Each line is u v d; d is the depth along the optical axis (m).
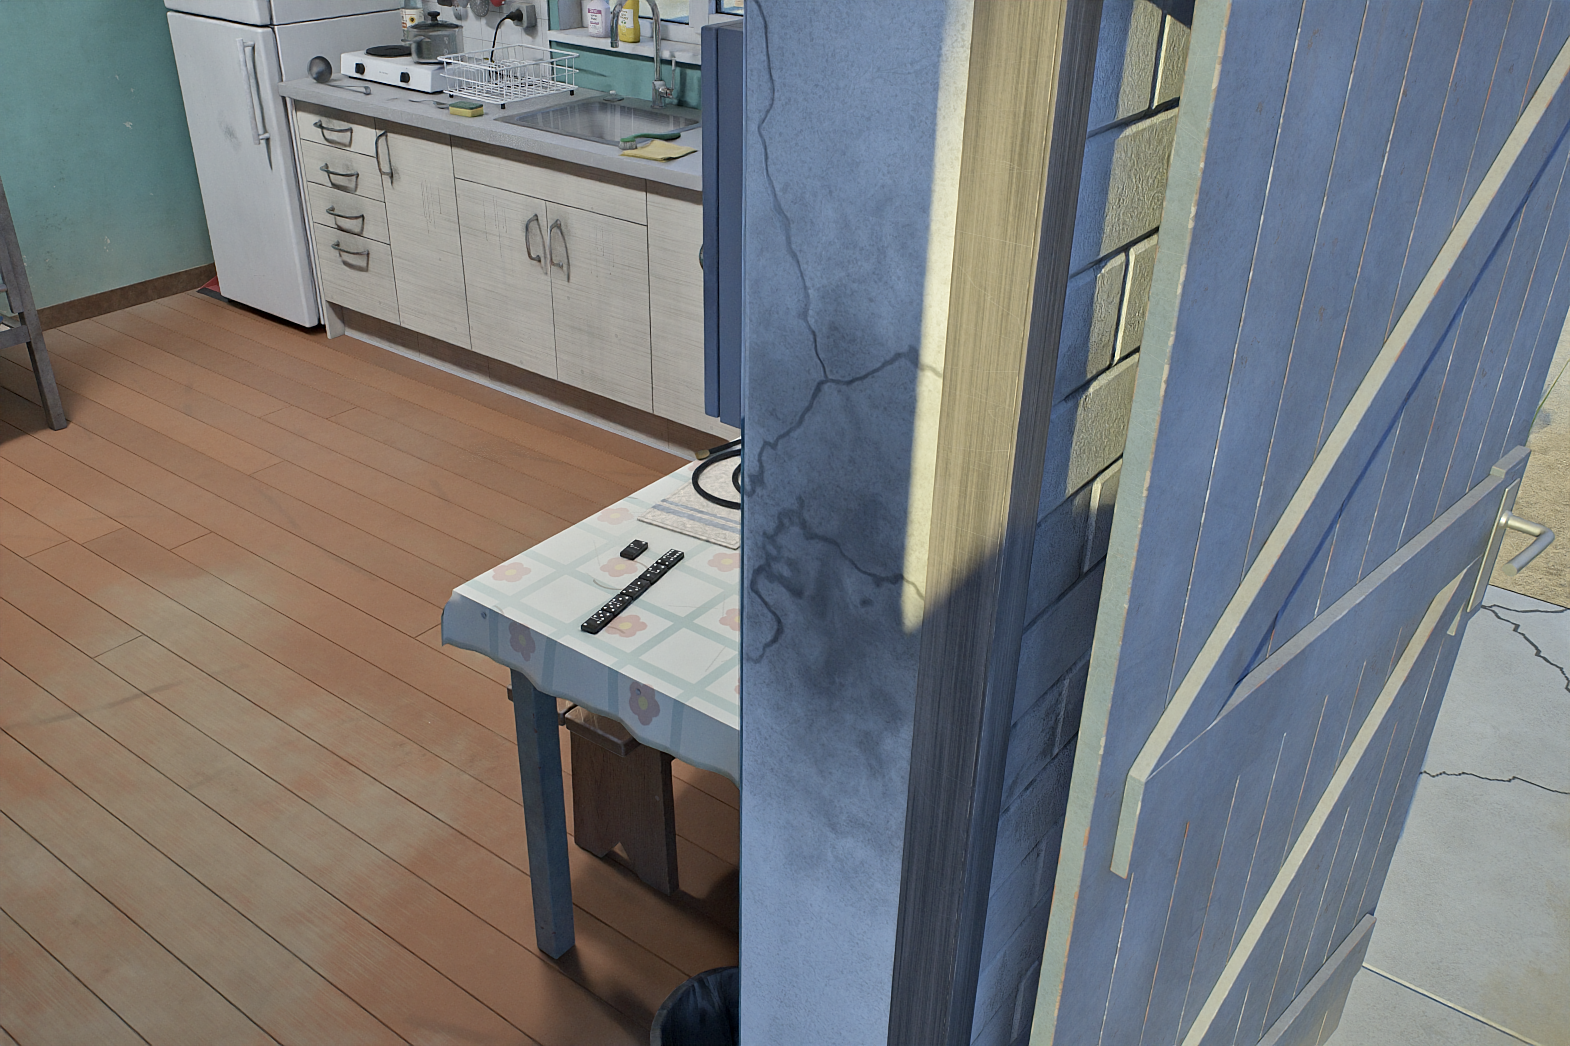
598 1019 2.230
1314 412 1.129
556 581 2.015
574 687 1.880
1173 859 1.289
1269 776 1.419
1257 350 0.999
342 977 2.297
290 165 4.608
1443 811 2.728
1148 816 1.144
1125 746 1.095
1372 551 1.393
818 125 0.953
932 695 1.094
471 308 4.329
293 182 4.637
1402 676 1.623
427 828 2.627
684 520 2.181
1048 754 1.252
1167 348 0.898
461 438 4.179
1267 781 1.420
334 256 4.678
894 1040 1.301
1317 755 1.525
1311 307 1.043
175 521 3.682
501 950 2.357
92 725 2.890
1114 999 1.314
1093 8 0.838
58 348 4.765
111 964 2.313
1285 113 0.892
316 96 4.330
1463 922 2.460
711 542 2.124
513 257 4.110
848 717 1.170
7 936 2.364
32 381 4.504
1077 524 1.129
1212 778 1.231
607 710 1.858
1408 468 1.379
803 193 0.984
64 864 2.525
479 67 4.093
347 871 2.519
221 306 5.170
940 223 0.923
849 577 1.105
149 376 4.560
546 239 3.989
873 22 0.895
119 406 4.341
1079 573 1.175
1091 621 1.232
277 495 3.826
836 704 1.173
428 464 4.017
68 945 2.348
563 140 3.798
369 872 2.518
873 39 0.900
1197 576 1.074
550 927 2.305
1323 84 0.917
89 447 4.073
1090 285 0.986
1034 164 0.860
